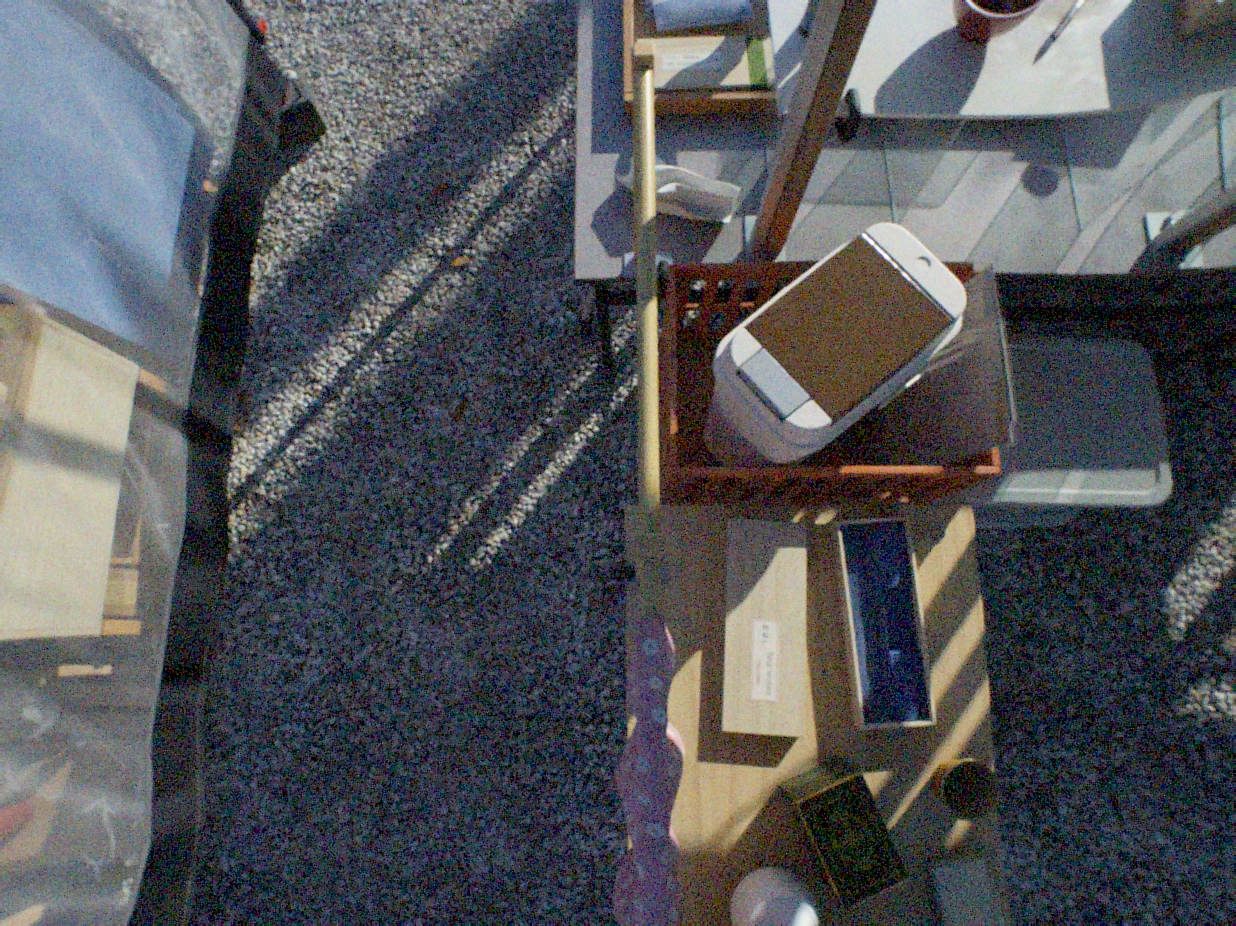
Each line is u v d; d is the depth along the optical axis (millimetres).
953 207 1077
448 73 1956
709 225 1090
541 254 1815
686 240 1086
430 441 1717
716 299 1386
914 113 813
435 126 1924
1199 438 1620
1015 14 768
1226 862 1433
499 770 1536
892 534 899
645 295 631
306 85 1838
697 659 896
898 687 858
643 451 599
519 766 1533
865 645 885
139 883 1215
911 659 864
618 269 1081
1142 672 1516
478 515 1667
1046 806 1471
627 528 939
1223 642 1520
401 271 1831
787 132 809
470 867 1506
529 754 1538
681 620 908
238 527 1688
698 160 1117
